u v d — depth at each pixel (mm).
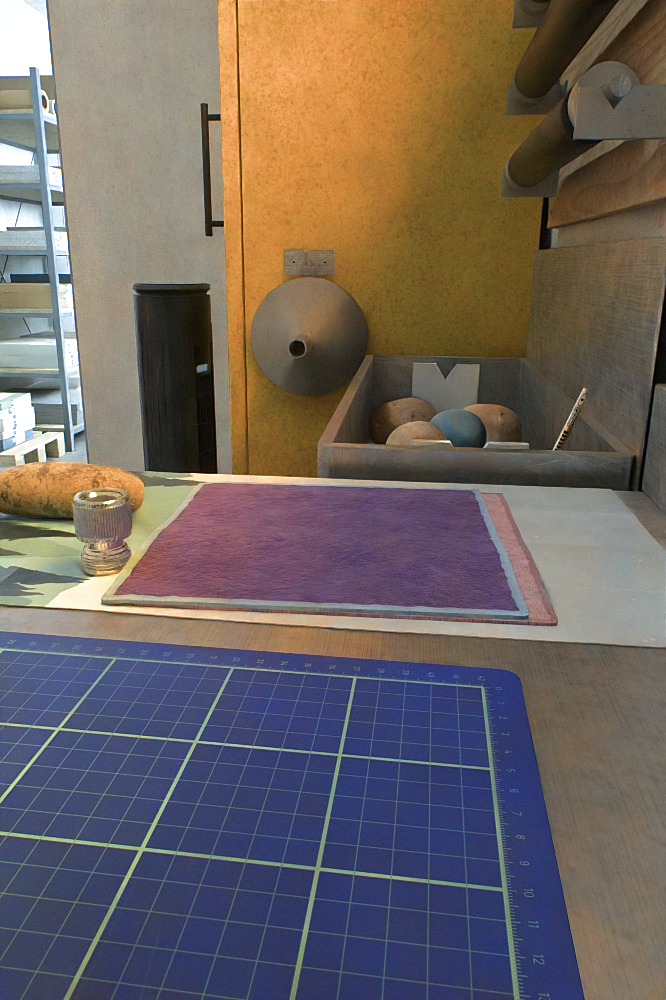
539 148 750
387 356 1186
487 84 1096
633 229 721
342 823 221
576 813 230
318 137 1143
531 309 1138
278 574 391
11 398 3885
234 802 229
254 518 476
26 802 229
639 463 578
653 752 259
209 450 1565
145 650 318
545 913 191
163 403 1486
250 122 1147
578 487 589
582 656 322
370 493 529
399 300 1200
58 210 5477
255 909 192
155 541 430
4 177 4006
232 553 416
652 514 506
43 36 5121
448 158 1131
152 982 172
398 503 507
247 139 1155
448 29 1081
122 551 400
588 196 839
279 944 182
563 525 480
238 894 196
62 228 4430
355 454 601
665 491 505
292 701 282
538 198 1133
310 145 1147
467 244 1164
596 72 570
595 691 296
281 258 1201
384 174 1147
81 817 223
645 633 341
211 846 212
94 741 258
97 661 309
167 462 1520
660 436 519
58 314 4107
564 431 734
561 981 173
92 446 2125
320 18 1095
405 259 1180
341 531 453
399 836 216
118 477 476
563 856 213
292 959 178
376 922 188
